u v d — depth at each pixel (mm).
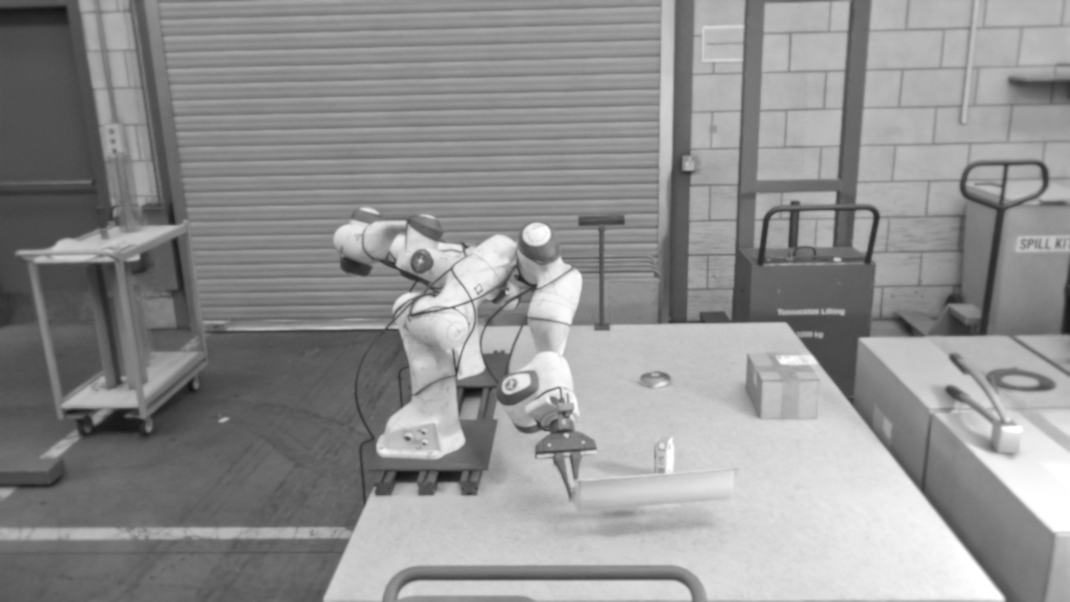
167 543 3245
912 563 1759
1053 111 5238
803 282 3954
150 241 4135
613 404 2583
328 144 5389
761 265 3930
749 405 2550
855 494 2033
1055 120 5253
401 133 5351
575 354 3014
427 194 5451
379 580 1748
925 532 1869
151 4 5178
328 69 5259
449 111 5304
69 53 5489
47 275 5904
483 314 5658
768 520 1932
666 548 1834
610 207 5437
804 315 3997
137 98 5356
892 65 5196
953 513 2107
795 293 3970
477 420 2381
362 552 1848
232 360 5191
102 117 5440
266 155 5417
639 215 5443
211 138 5399
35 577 3052
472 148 5363
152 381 4323
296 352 5301
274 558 3130
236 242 5579
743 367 2852
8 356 5363
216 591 2945
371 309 5674
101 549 3216
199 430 4225
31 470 3668
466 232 5513
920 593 1663
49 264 5882
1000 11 5092
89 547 3232
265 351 5335
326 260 5592
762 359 2576
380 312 5679
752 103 4072
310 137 5378
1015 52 5153
